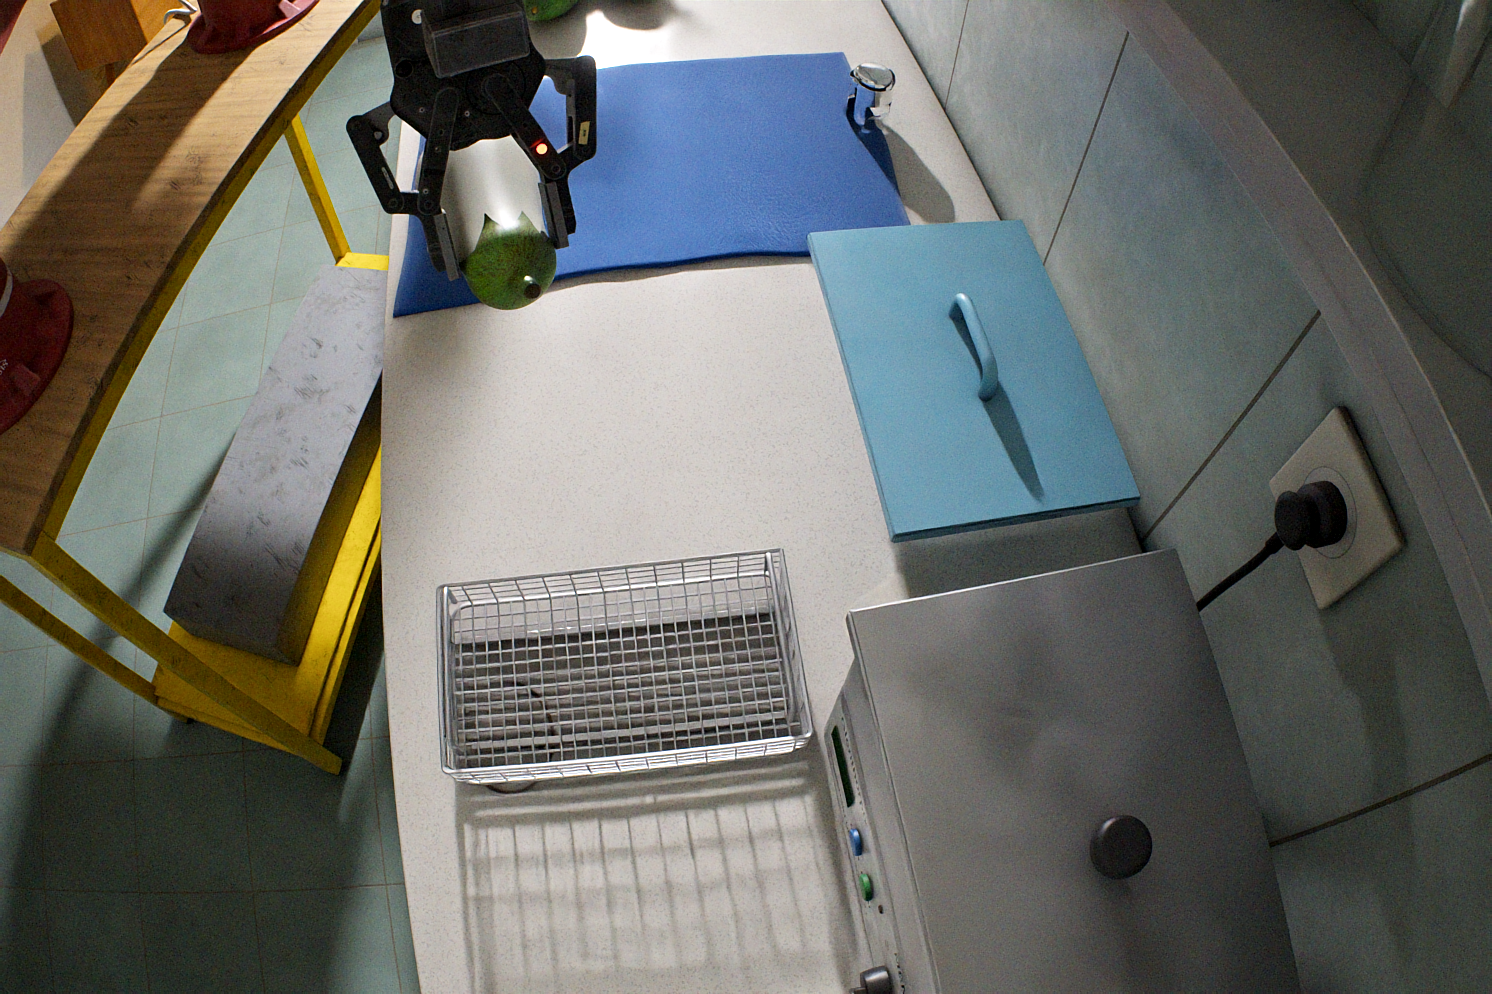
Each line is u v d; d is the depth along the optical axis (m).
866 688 0.413
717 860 0.564
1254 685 0.541
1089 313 0.699
